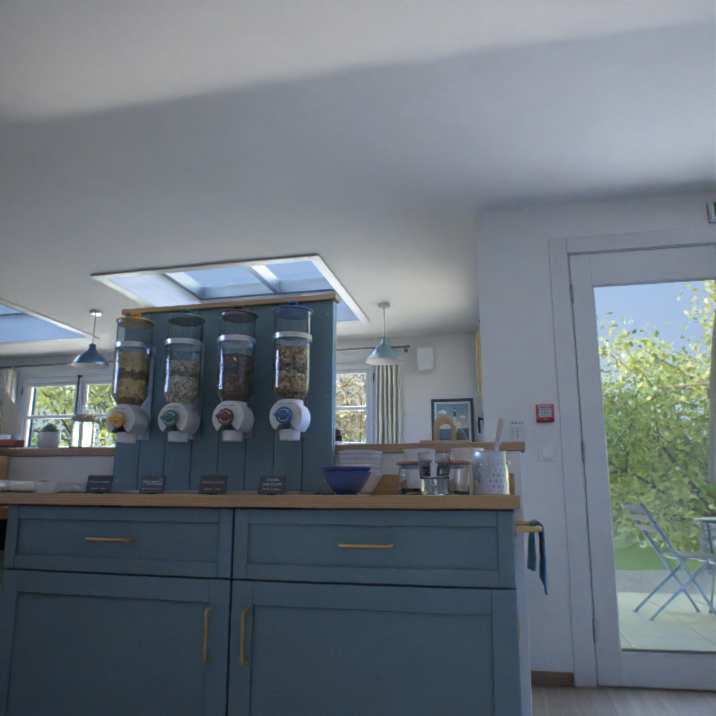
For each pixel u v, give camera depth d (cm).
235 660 148.9
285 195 332.5
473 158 295.2
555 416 318.7
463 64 230.5
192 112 260.1
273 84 242.3
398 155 293.1
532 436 319.2
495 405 326.8
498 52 223.9
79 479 229.7
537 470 315.2
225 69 233.6
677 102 250.8
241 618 147.0
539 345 328.1
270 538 153.9
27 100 250.9
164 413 202.0
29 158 294.8
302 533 152.4
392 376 612.3
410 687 139.3
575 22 208.8
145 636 155.9
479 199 335.9
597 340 322.3
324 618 146.9
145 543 161.2
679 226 324.3
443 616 141.0
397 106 256.0
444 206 344.3
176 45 220.7
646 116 260.6
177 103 254.0
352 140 280.8
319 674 144.4
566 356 322.5
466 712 135.6
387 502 146.7
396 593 143.7
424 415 601.0
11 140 279.5
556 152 289.2
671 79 236.8
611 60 227.1
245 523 155.5
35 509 170.0
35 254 412.9
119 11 204.5
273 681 146.5
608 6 201.5
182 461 215.5
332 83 241.7
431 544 144.9
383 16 207.3
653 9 202.3
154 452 218.7
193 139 280.0
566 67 231.3
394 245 398.0
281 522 153.4
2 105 253.9
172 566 157.5
